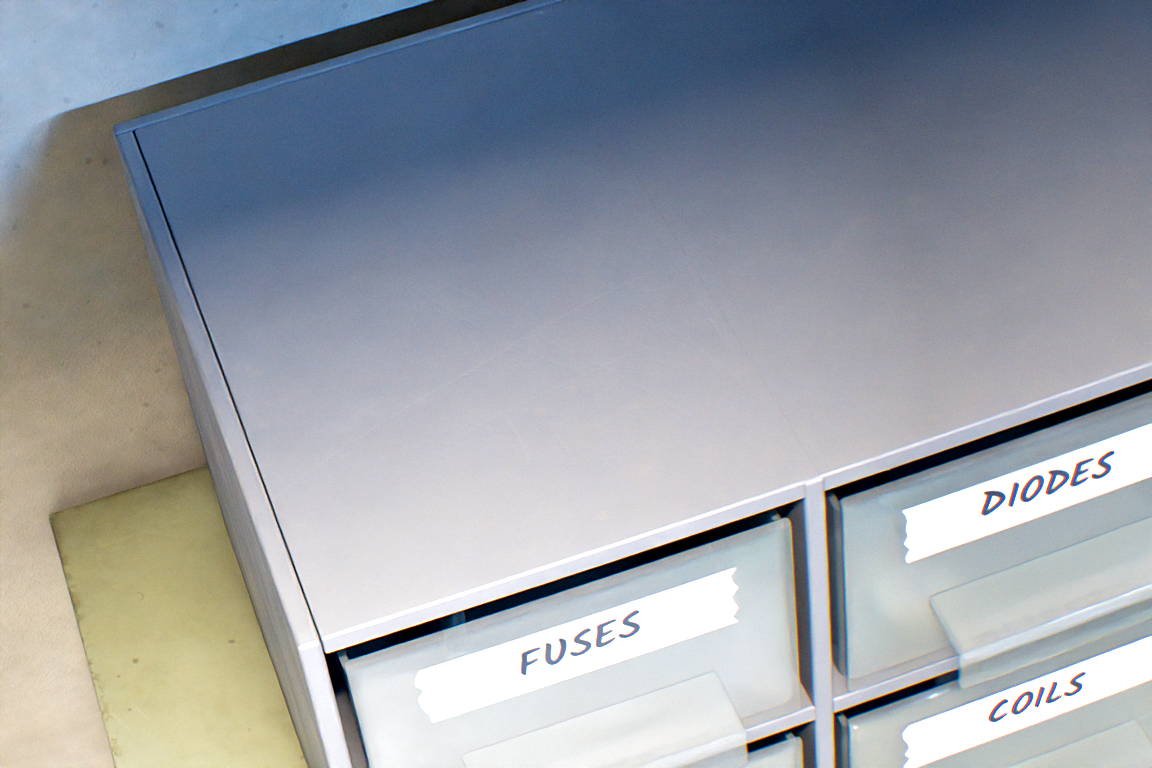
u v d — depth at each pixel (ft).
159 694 1.833
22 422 1.956
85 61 1.763
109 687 1.850
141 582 1.921
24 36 1.741
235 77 1.795
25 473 1.989
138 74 1.778
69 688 2.148
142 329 1.922
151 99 1.793
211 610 1.883
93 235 1.858
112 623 1.897
